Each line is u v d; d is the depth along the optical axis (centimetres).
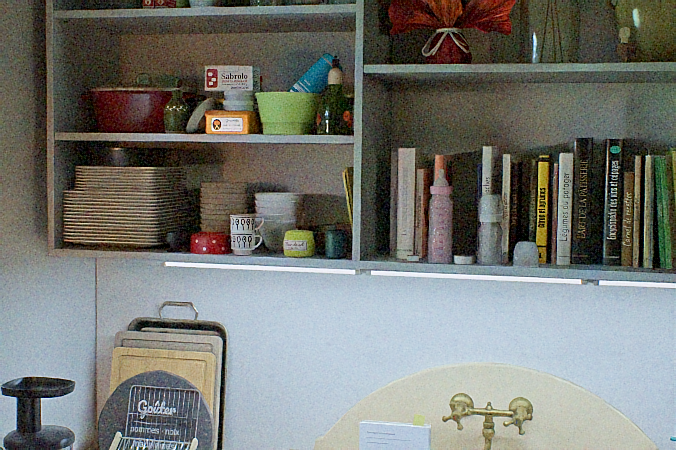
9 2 237.1
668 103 242.8
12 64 239.1
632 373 249.2
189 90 248.7
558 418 251.4
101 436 272.0
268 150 267.9
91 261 280.8
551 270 216.8
